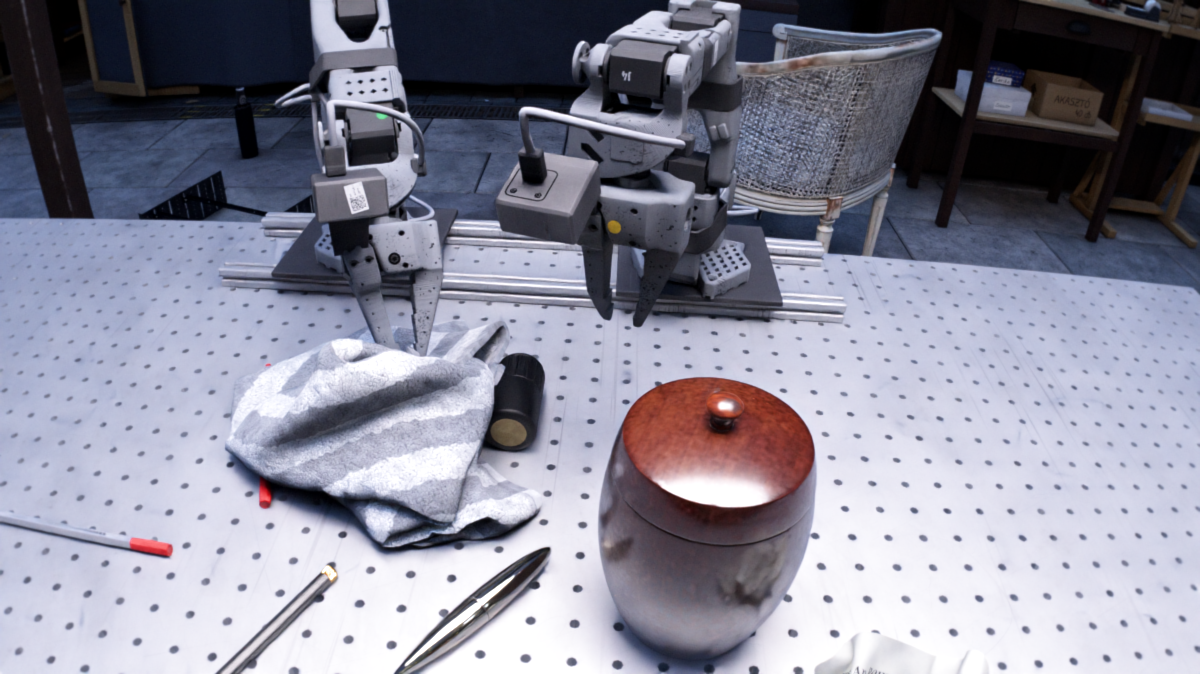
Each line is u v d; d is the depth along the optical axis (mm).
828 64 1591
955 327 703
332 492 461
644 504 345
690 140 418
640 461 349
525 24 3366
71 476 492
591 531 487
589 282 493
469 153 2984
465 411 483
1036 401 614
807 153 1743
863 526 496
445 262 761
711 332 680
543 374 580
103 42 3300
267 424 480
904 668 378
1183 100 2709
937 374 640
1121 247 2625
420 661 392
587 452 547
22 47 1386
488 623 426
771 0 2892
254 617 416
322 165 621
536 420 538
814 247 777
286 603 426
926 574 463
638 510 349
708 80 557
